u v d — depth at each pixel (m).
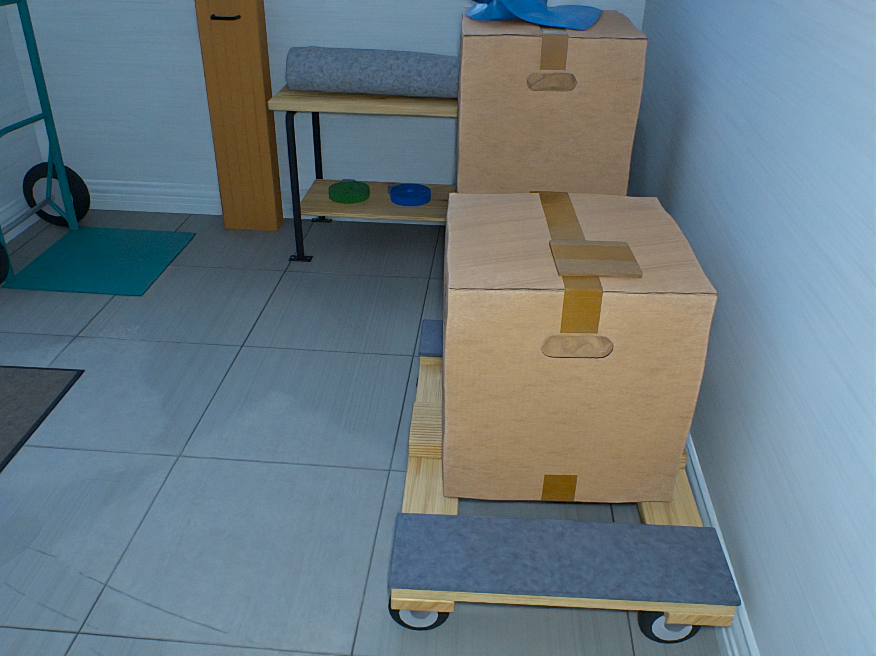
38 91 2.160
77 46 2.303
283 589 1.214
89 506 1.366
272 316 1.956
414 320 1.947
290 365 1.763
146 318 1.938
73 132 2.439
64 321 1.919
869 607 0.740
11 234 2.333
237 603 1.190
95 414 1.595
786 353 0.980
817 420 0.878
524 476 1.130
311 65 2.015
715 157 1.348
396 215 2.164
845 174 0.842
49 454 1.486
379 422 1.585
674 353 1.021
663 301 0.984
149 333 1.875
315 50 2.039
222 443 1.520
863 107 0.809
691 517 1.174
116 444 1.513
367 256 2.266
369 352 1.815
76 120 2.419
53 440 1.521
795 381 0.946
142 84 2.344
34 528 1.319
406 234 2.407
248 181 2.335
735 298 1.195
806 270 0.932
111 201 2.531
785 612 0.937
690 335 1.008
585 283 0.988
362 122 2.344
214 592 1.207
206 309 1.981
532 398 1.059
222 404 1.631
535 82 1.508
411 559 1.055
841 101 0.862
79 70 2.339
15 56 2.328
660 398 1.057
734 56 1.270
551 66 1.455
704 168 1.415
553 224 1.149
